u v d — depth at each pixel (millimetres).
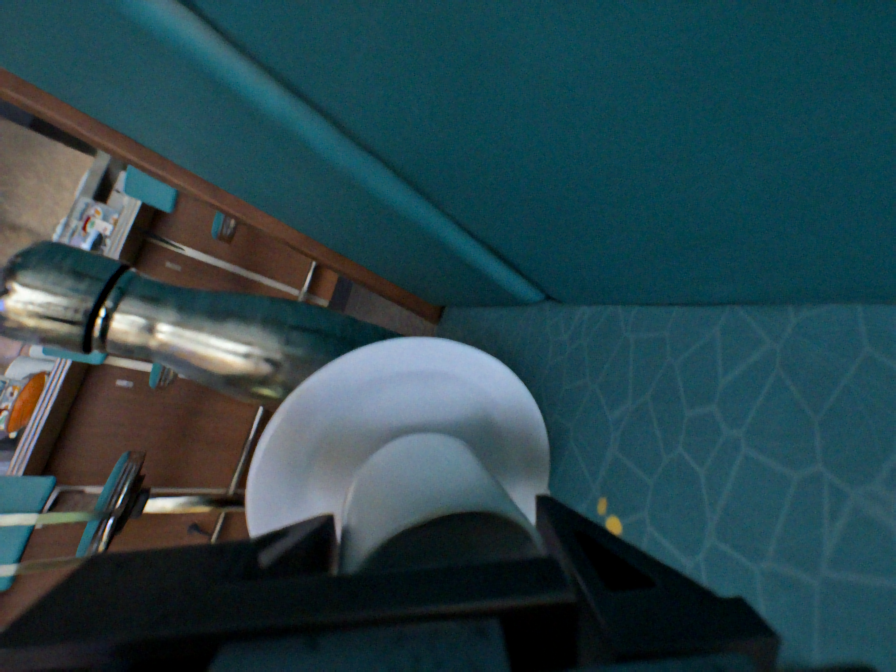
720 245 106
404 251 211
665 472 152
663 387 163
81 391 1423
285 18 82
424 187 133
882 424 109
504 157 102
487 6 65
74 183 3034
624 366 181
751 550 123
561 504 97
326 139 132
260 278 1790
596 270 149
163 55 111
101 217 1648
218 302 151
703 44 59
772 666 60
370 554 72
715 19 55
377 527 77
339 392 118
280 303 168
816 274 103
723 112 68
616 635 60
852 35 51
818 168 72
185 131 158
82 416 1432
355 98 100
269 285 1825
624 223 112
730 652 58
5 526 852
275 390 159
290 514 121
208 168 192
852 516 108
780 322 136
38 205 2916
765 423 131
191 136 161
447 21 70
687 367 158
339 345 172
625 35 61
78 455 1435
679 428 153
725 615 62
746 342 143
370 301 1802
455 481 86
